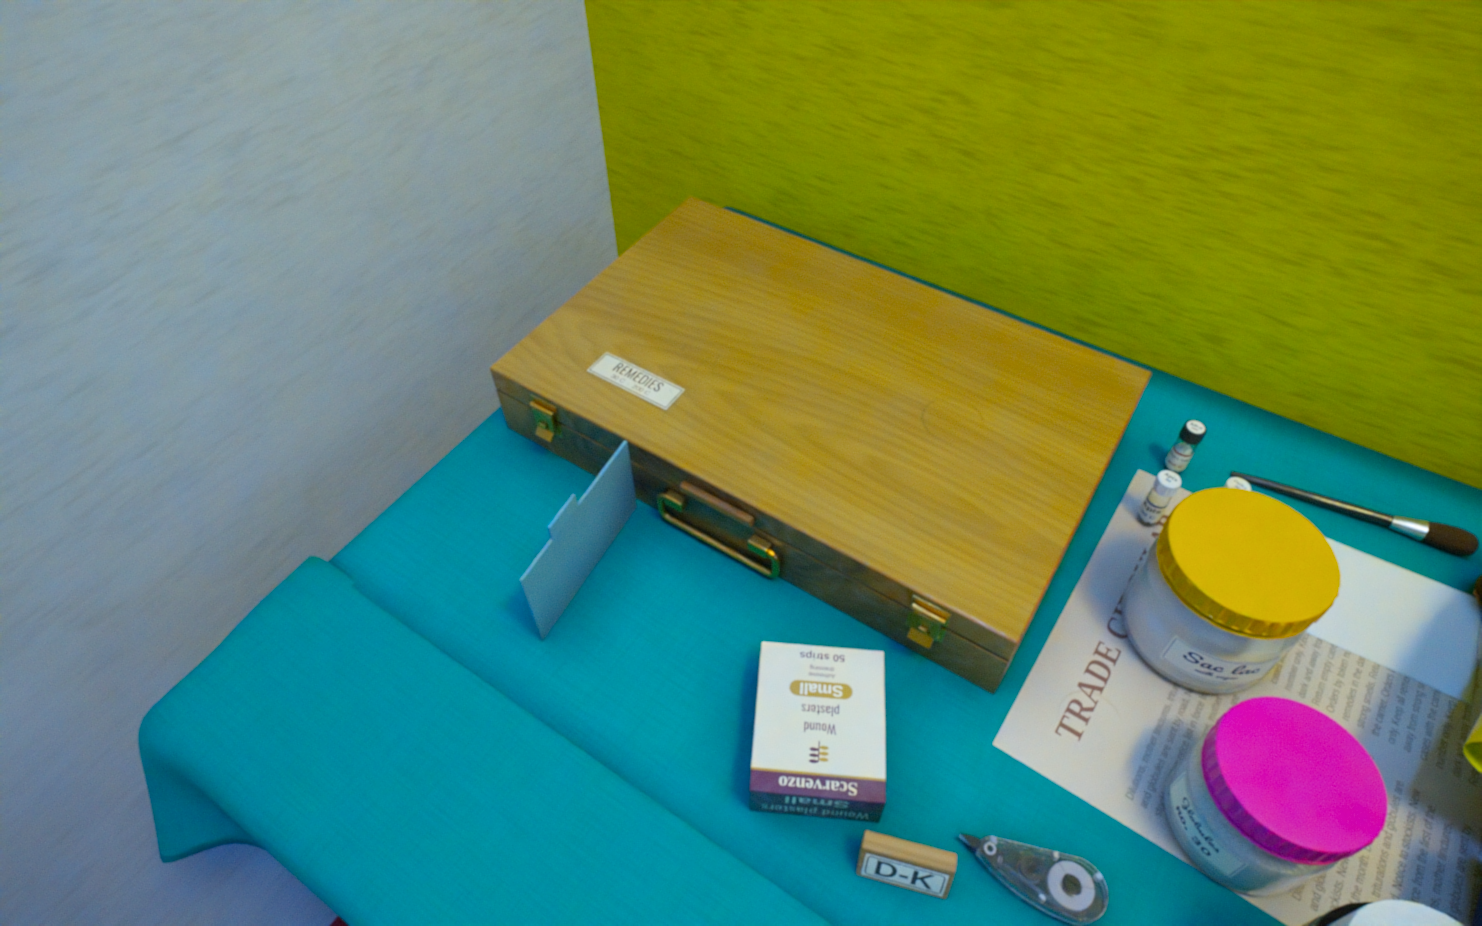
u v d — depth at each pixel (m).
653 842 0.523
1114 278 0.755
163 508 0.721
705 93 0.876
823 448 0.627
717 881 0.509
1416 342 0.653
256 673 0.596
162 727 0.571
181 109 0.607
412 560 0.653
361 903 0.503
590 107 0.961
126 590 0.723
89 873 0.814
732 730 0.566
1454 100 0.552
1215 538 0.541
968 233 0.808
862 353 0.689
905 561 0.565
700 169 0.946
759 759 0.519
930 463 0.617
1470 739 0.465
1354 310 0.662
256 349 0.733
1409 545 0.649
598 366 0.683
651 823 0.530
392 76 0.736
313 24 0.661
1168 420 0.732
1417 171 0.585
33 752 0.715
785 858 0.515
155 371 0.668
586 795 0.542
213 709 0.578
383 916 0.498
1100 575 0.636
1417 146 0.576
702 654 0.601
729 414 0.650
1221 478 0.692
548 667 0.596
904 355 0.687
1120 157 0.686
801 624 0.615
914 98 0.752
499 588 0.637
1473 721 0.564
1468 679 0.581
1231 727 0.478
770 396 0.661
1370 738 0.557
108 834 0.813
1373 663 0.589
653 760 0.554
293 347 0.763
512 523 0.674
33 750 0.714
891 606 0.579
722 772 0.549
